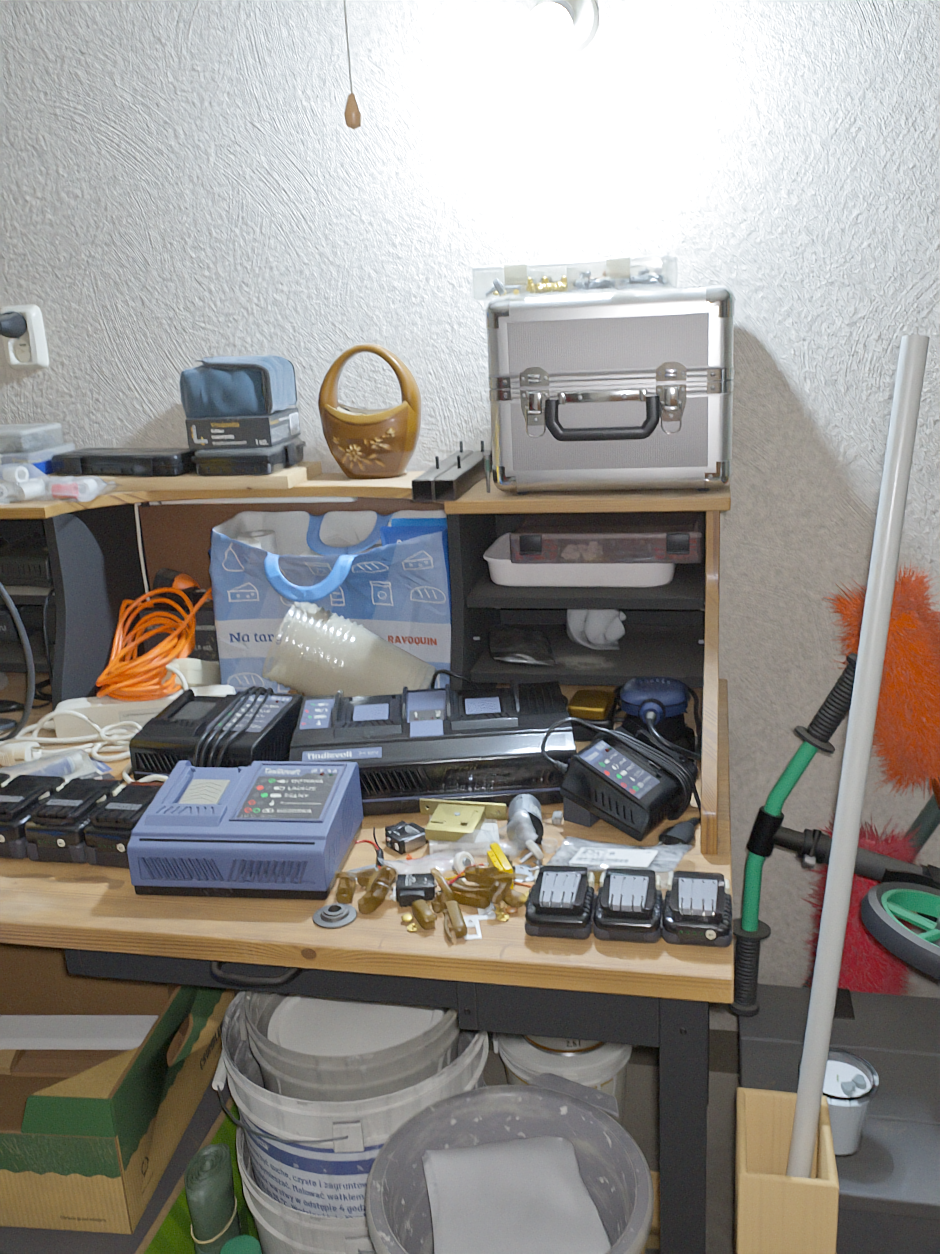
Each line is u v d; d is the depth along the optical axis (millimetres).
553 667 1553
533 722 1360
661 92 1528
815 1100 1162
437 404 1721
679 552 1447
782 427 1622
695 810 1304
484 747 1323
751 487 1656
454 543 1497
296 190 1672
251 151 1670
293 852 1134
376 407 1743
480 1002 1105
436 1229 1138
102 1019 1652
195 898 1171
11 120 1735
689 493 1430
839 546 1654
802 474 1635
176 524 1851
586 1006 1080
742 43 1490
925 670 1528
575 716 1512
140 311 1781
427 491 1541
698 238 1572
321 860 1131
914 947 1248
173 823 1178
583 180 1582
